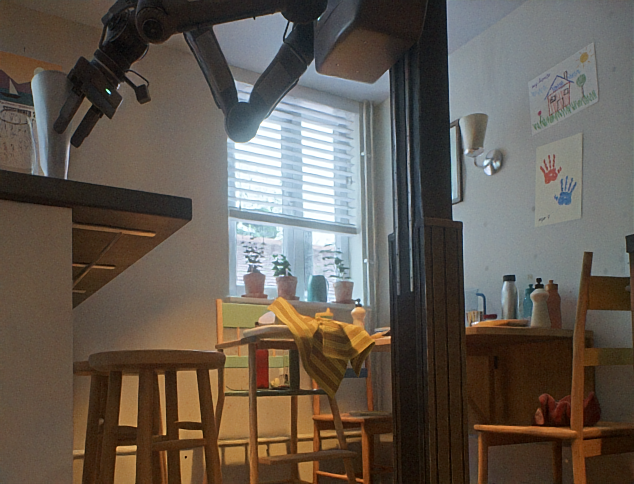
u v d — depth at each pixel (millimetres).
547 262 2398
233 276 3052
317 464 2879
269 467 2828
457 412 1333
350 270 3404
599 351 1669
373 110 3390
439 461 1310
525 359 2465
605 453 1694
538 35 2437
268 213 3060
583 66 2259
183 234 2767
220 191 2873
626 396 2113
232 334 2876
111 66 1115
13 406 974
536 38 2446
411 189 1364
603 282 1645
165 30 1088
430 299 1318
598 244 2207
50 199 994
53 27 2503
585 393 2228
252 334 2180
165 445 1262
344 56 1362
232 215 2928
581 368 1638
